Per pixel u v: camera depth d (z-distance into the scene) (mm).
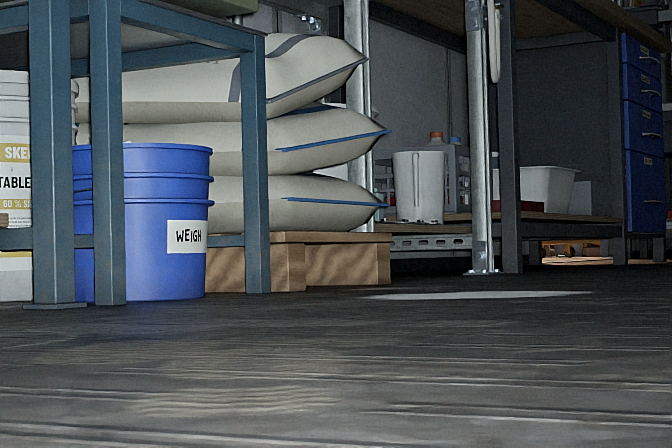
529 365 598
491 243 3040
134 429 407
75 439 388
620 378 527
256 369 615
